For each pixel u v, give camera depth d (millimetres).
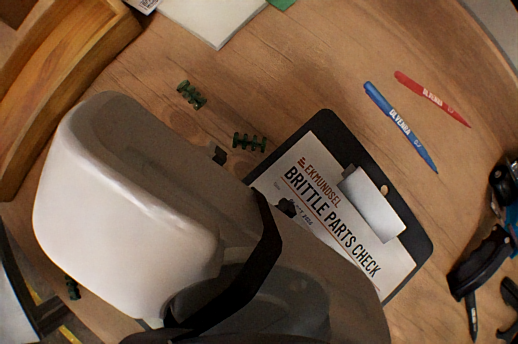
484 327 278
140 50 286
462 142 288
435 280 280
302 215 277
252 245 107
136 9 288
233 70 286
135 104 116
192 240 68
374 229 275
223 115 284
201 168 119
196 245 69
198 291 88
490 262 219
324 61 289
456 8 194
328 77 288
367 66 289
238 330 95
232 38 288
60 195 63
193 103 284
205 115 284
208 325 79
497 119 262
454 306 279
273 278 85
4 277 355
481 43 200
